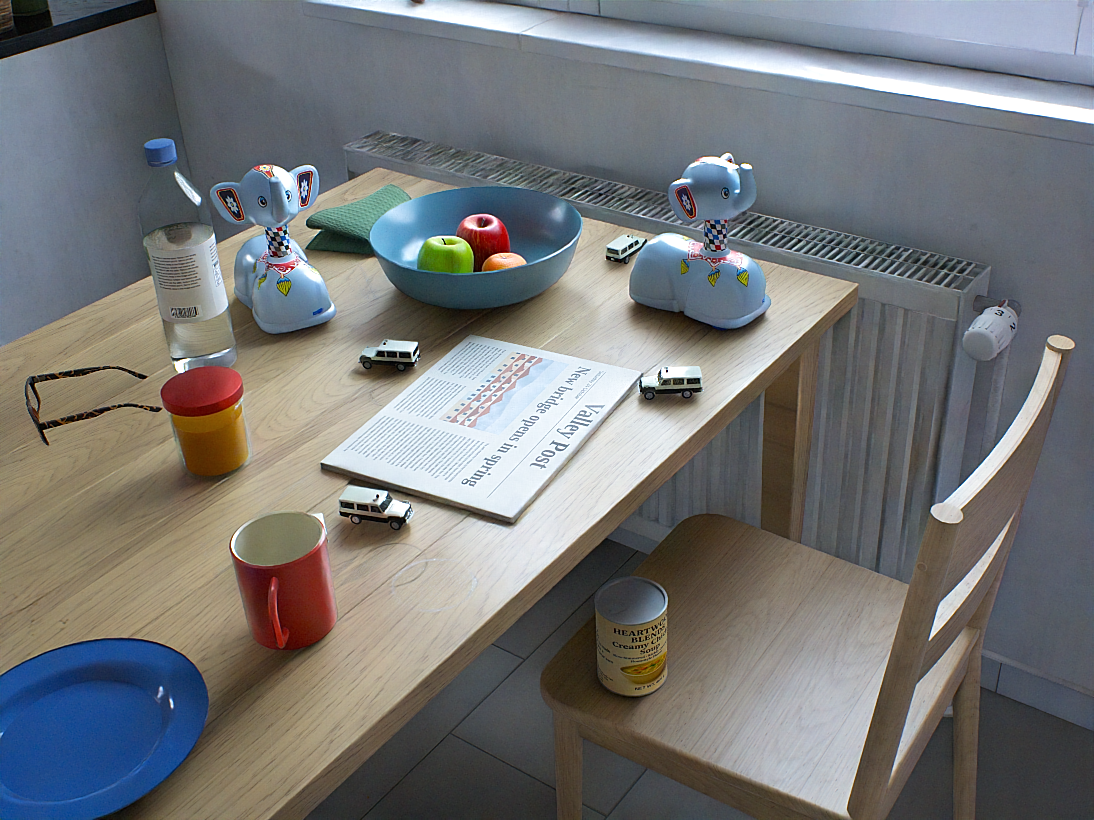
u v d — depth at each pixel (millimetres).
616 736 1419
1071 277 1665
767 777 1340
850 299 1651
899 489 1829
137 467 1374
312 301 1599
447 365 1514
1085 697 1942
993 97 1618
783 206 1876
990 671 2027
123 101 2522
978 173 1676
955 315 1650
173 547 1250
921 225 1759
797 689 1447
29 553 1253
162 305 1490
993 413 1725
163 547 1251
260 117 2490
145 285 1761
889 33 1766
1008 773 1902
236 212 1573
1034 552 1890
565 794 1549
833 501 1911
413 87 2210
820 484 1919
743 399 1461
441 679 1101
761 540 1681
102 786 984
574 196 1960
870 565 1925
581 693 1458
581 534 1237
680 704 1436
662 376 1429
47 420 1467
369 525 1265
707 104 1874
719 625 1544
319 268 1781
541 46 1963
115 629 1150
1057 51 1623
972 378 1770
